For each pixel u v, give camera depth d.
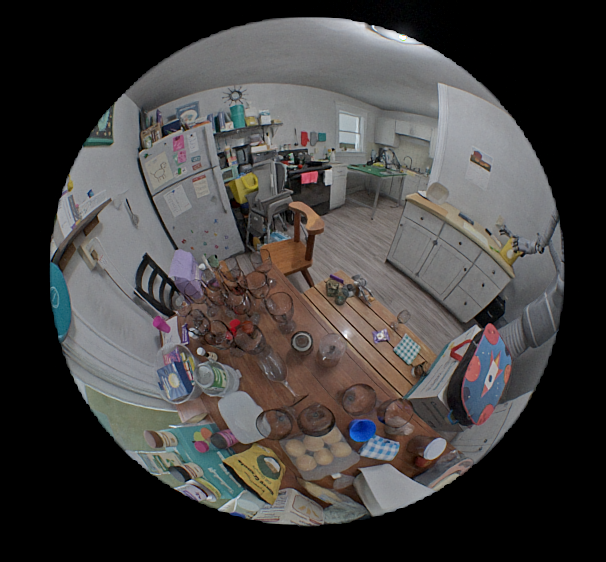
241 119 1.209
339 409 0.342
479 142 0.455
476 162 0.644
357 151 2.820
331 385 0.399
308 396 0.378
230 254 1.882
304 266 1.261
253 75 0.727
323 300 0.987
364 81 0.916
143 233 0.715
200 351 0.381
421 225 1.201
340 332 0.837
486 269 0.740
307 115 1.782
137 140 0.458
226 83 0.736
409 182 2.626
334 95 1.620
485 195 0.750
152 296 0.556
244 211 1.788
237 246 1.881
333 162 2.307
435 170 1.136
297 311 0.589
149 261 0.648
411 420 0.266
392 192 3.136
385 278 1.692
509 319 0.739
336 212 2.804
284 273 1.212
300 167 1.886
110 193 0.286
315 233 1.002
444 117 0.593
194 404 0.314
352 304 0.957
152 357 0.390
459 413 0.184
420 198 1.164
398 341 0.760
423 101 0.911
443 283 1.219
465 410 0.163
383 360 0.698
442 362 0.517
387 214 2.794
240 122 1.234
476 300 0.897
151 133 0.496
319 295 1.014
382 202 3.225
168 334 0.491
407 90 0.788
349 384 0.396
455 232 0.923
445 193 1.004
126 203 0.484
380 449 0.202
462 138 0.609
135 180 0.590
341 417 0.322
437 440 0.123
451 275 1.108
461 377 0.266
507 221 0.601
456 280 1.067
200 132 0.808
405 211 1.279
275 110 1.493
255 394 0.377
